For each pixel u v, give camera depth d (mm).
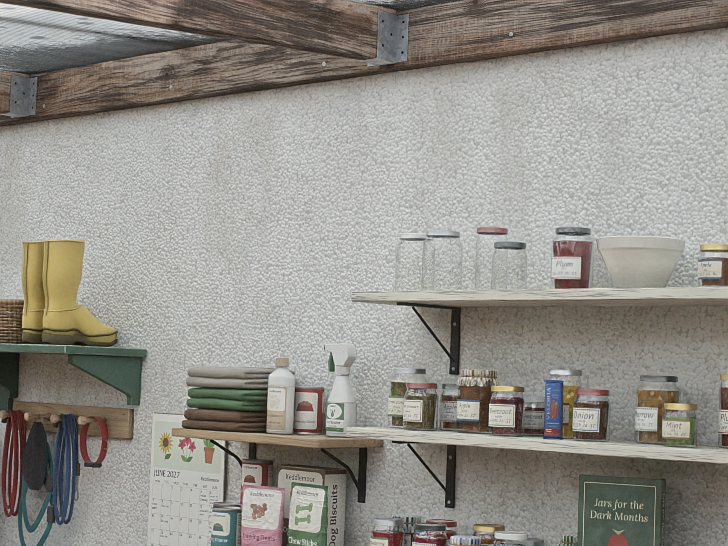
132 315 4179
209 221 4000
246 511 3583
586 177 3229
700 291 2785
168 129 4135
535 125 3327
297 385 3746
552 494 3228
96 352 3998
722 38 3037
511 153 3365
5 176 4622
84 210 4353
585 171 3232
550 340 3260
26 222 4534
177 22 3066
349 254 3663
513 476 3298
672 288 2824
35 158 4527
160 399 4078
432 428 3256
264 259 3854
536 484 3257
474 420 3178
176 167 4102
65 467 4327
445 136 3492
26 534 4426
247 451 3845
